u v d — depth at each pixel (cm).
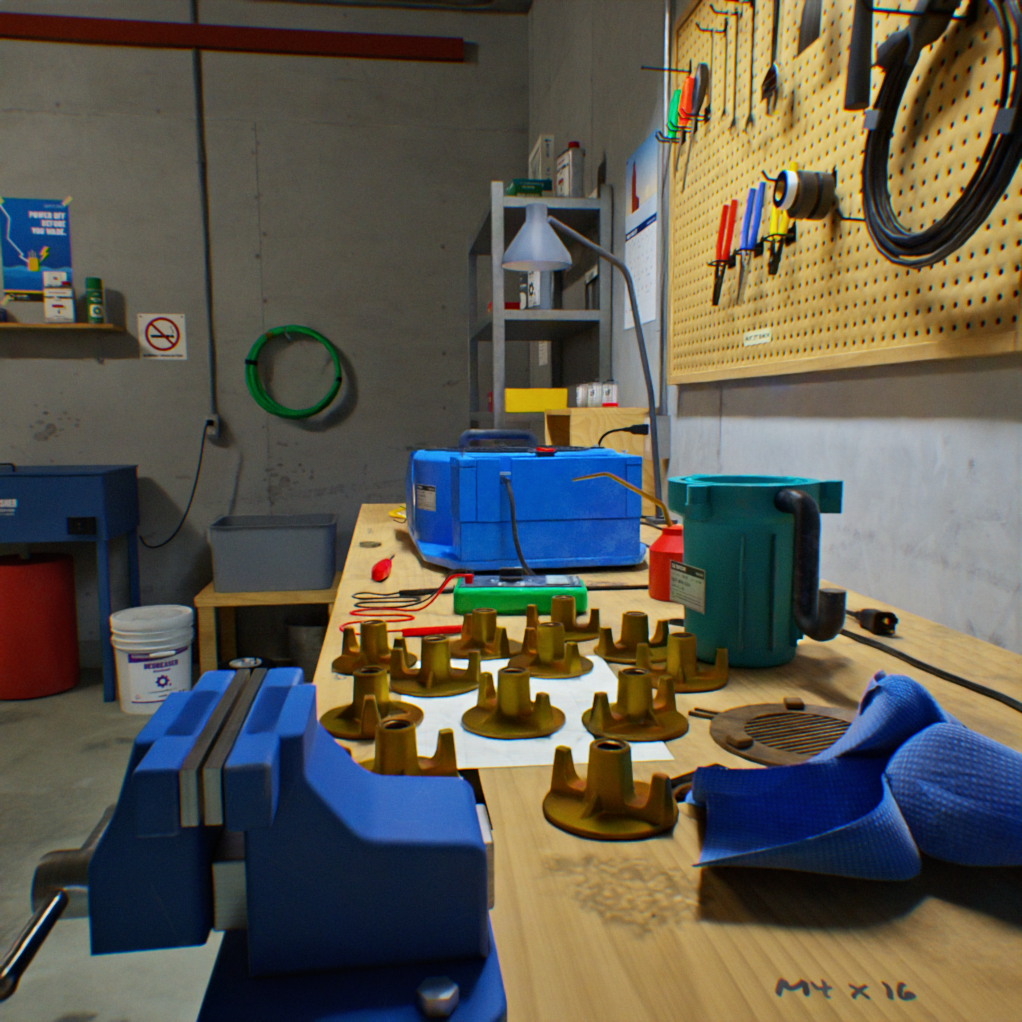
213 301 415.5
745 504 90.4
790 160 148.3
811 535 86.2
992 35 99.3
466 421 436.4
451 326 430.6
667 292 221.4
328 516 422.4
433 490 163.8
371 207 420.0
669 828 58.7
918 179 113.0
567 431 267.1
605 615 119.4
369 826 42.1
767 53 156.1
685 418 209.8
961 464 109.6
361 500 434.0
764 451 166.2
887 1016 40.7
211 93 406.0
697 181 191.5
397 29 413.2
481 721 77.1
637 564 158.7
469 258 346.4
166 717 42.4
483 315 431.9
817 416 145.6
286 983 40.9
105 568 369.2
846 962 44.6
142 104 402.9
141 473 419.6
